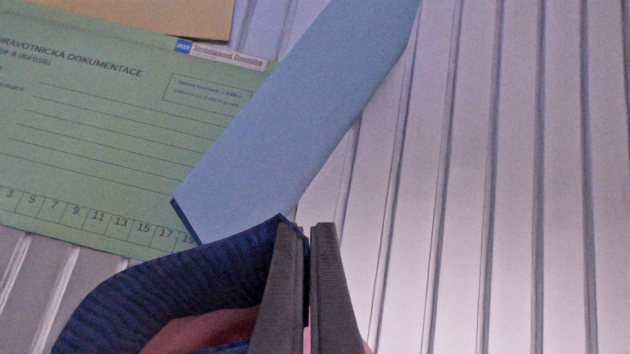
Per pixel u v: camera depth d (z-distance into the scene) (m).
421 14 0.593
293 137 0.371
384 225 0.507
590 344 0.466
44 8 0.576
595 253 0.488
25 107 0.525
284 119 0.332
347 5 0.322
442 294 0.470
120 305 0.116
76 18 0.572
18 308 0.458
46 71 0.541
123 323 0.120
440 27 0.587
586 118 0.552
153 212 0.487
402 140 0.541
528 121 0.542
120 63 0.546
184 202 0.263
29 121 0.519
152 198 0.492
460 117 0.542
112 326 0.117
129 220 0.483
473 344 0.454
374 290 0.471
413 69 0.565
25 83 0.535
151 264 0.108
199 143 0.514
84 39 0.556
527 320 0.463
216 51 0.560
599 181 0.517
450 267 0.480
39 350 0.456
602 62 0.572
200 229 0.304
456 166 0.520
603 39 0.584
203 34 0.570
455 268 0.480
